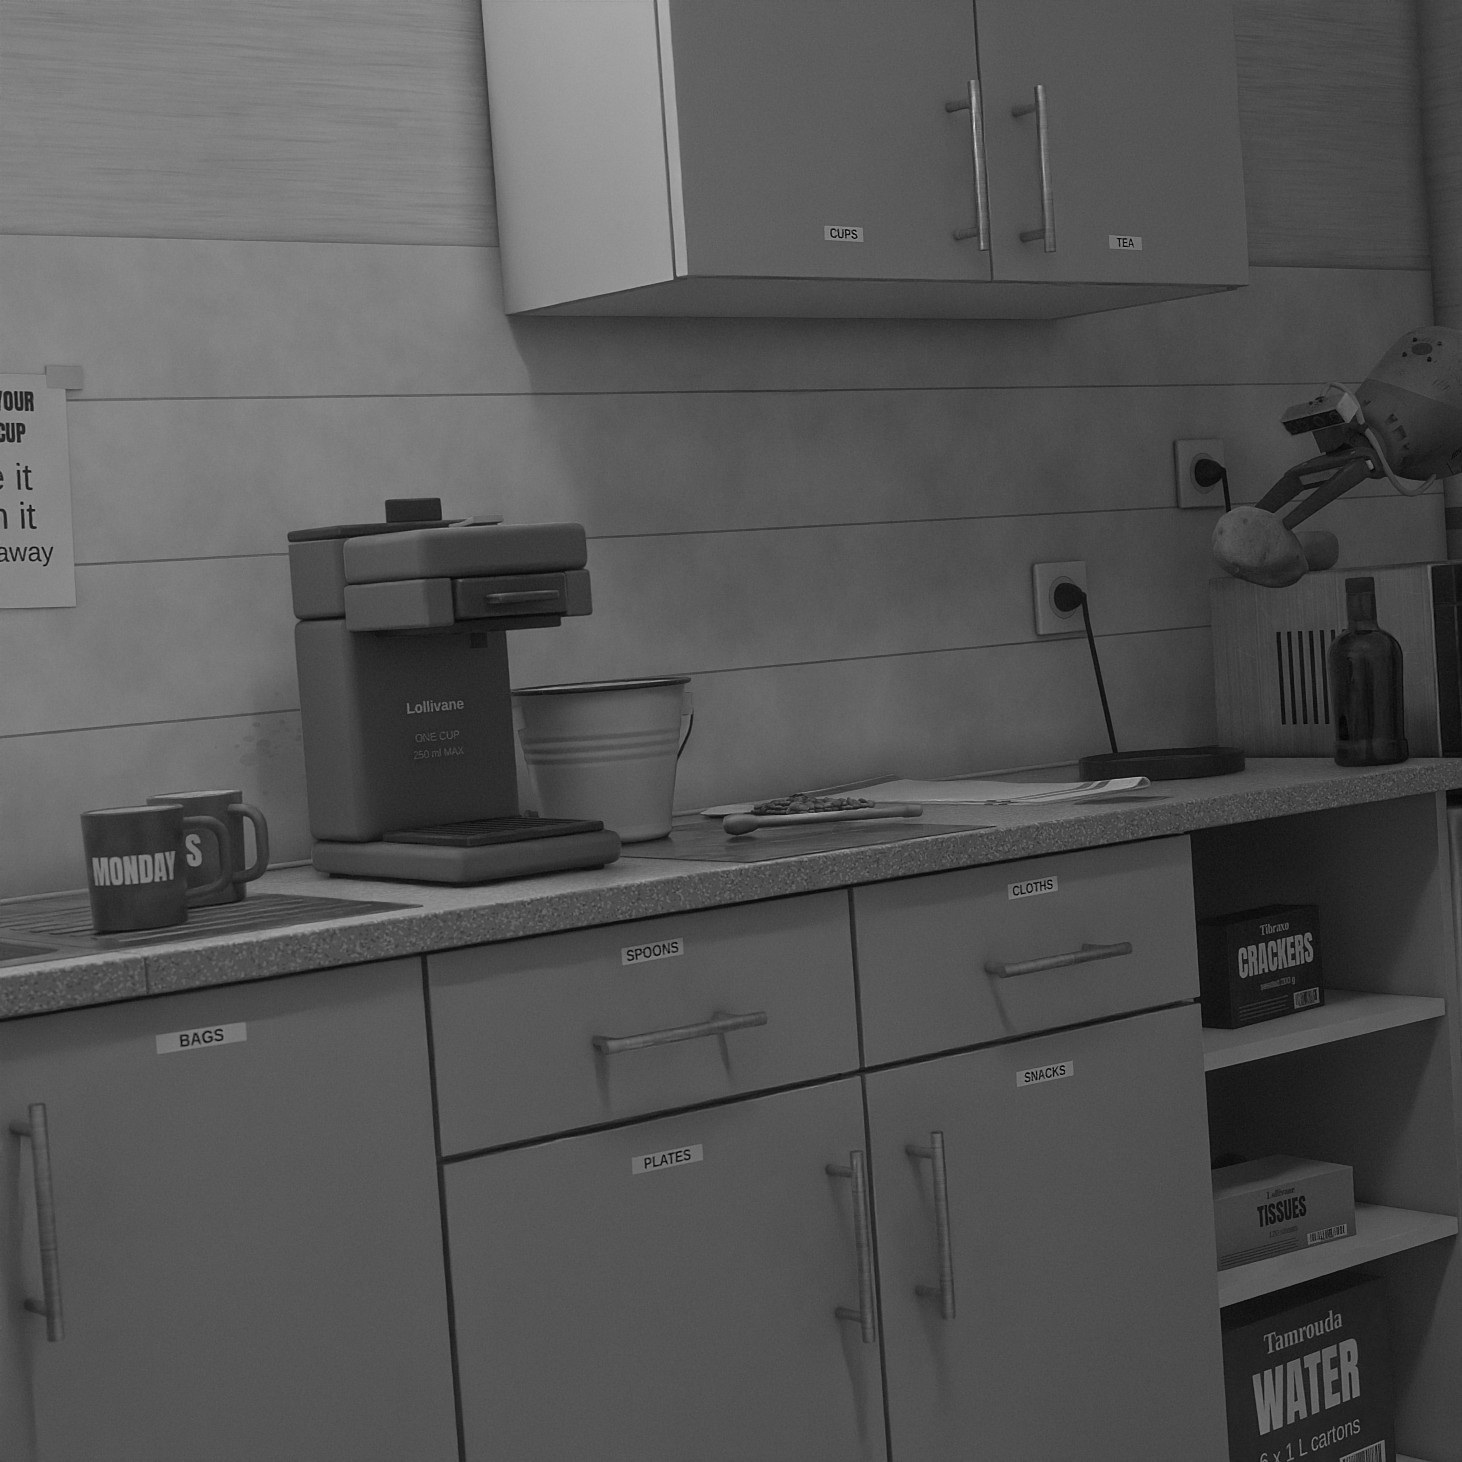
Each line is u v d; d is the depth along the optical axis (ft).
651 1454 7.902
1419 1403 10.490
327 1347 7.257
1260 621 11.041
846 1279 8.353
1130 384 11.492
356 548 8.239
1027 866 8.827
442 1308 7.475
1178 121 10.227
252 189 9.016
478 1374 7.545
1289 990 10.116
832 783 10.488
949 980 8.618
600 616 9.831
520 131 9.426
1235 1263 9.773
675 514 10.038
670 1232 7.948
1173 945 9.239
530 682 9.646
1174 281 10.209
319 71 9.171
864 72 9.287
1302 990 10.171
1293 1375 9.953
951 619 10.867
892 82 9.364
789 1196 8.219
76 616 8.606
